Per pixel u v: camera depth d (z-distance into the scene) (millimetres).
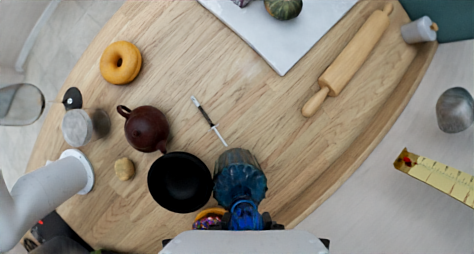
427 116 238
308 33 333
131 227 456
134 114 347
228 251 90
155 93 387
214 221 389
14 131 1391
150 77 380
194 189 398
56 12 1146
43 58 1236
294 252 84
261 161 407
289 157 404
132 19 355
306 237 105
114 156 417
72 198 450
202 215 404
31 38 1136
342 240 254
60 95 392
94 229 467
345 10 315
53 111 401
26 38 1087
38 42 1203
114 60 349
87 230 470
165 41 364
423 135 229
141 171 422
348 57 311
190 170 395
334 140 393
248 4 327
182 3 346
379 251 182
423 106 259
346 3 310
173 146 407
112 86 386
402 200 204
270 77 373
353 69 313
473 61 135
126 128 340
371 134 349
